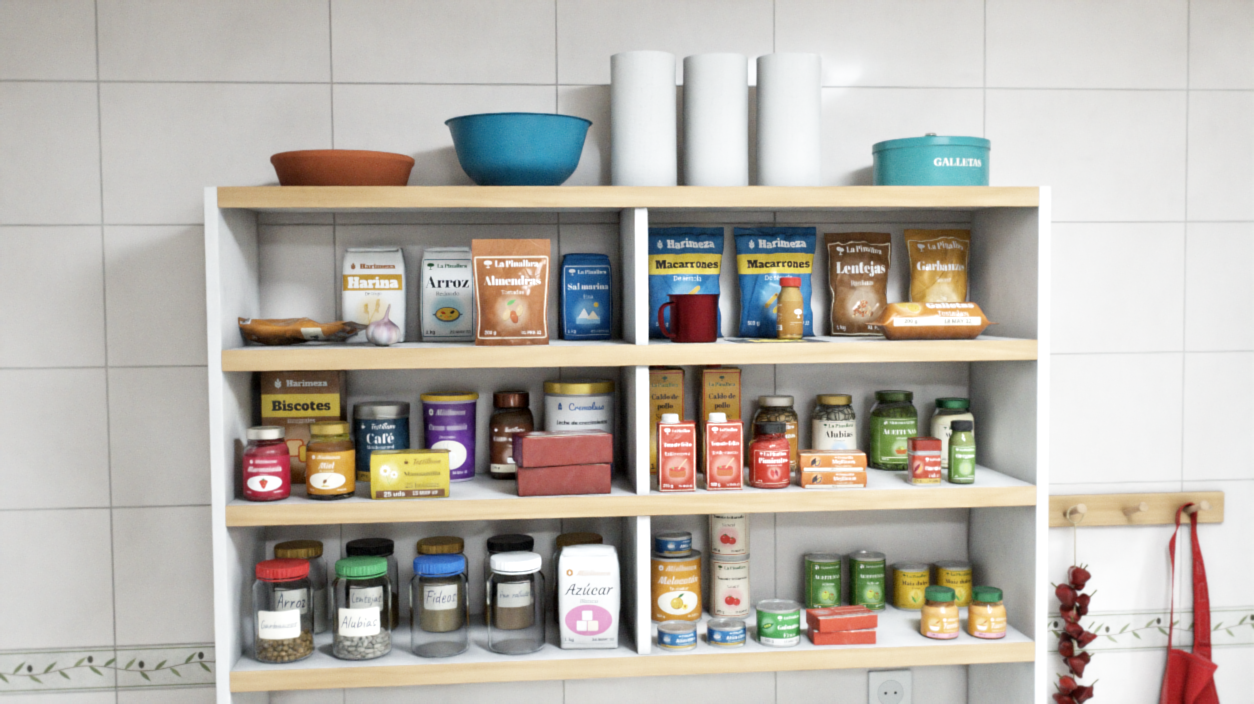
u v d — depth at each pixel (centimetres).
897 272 221.1
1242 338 228.1
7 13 204.1
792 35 217.1
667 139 195.9
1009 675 205.9
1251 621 231.0
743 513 209.8
